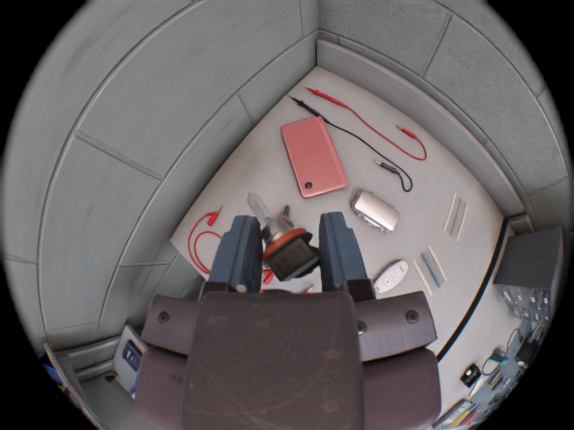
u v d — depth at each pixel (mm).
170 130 261
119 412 194
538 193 169
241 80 311
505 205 302
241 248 87
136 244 329
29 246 78
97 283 254
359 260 77
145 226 331
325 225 95
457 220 353
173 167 317
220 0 147
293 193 403
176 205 386
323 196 396
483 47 107
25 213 67
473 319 299
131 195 261
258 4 192
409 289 345
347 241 85
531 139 131
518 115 136
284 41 309
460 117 293
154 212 335
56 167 109
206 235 409
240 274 77
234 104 344
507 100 143
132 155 224
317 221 390
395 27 224
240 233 94
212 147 377
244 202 411
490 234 331
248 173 421
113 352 375
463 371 262
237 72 289
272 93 415
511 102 136
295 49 353
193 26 158
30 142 51
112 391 272
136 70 145
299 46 353
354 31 298
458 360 279
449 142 358
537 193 173
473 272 325
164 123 242
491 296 299
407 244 362
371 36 284
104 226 232
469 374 234
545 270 103
